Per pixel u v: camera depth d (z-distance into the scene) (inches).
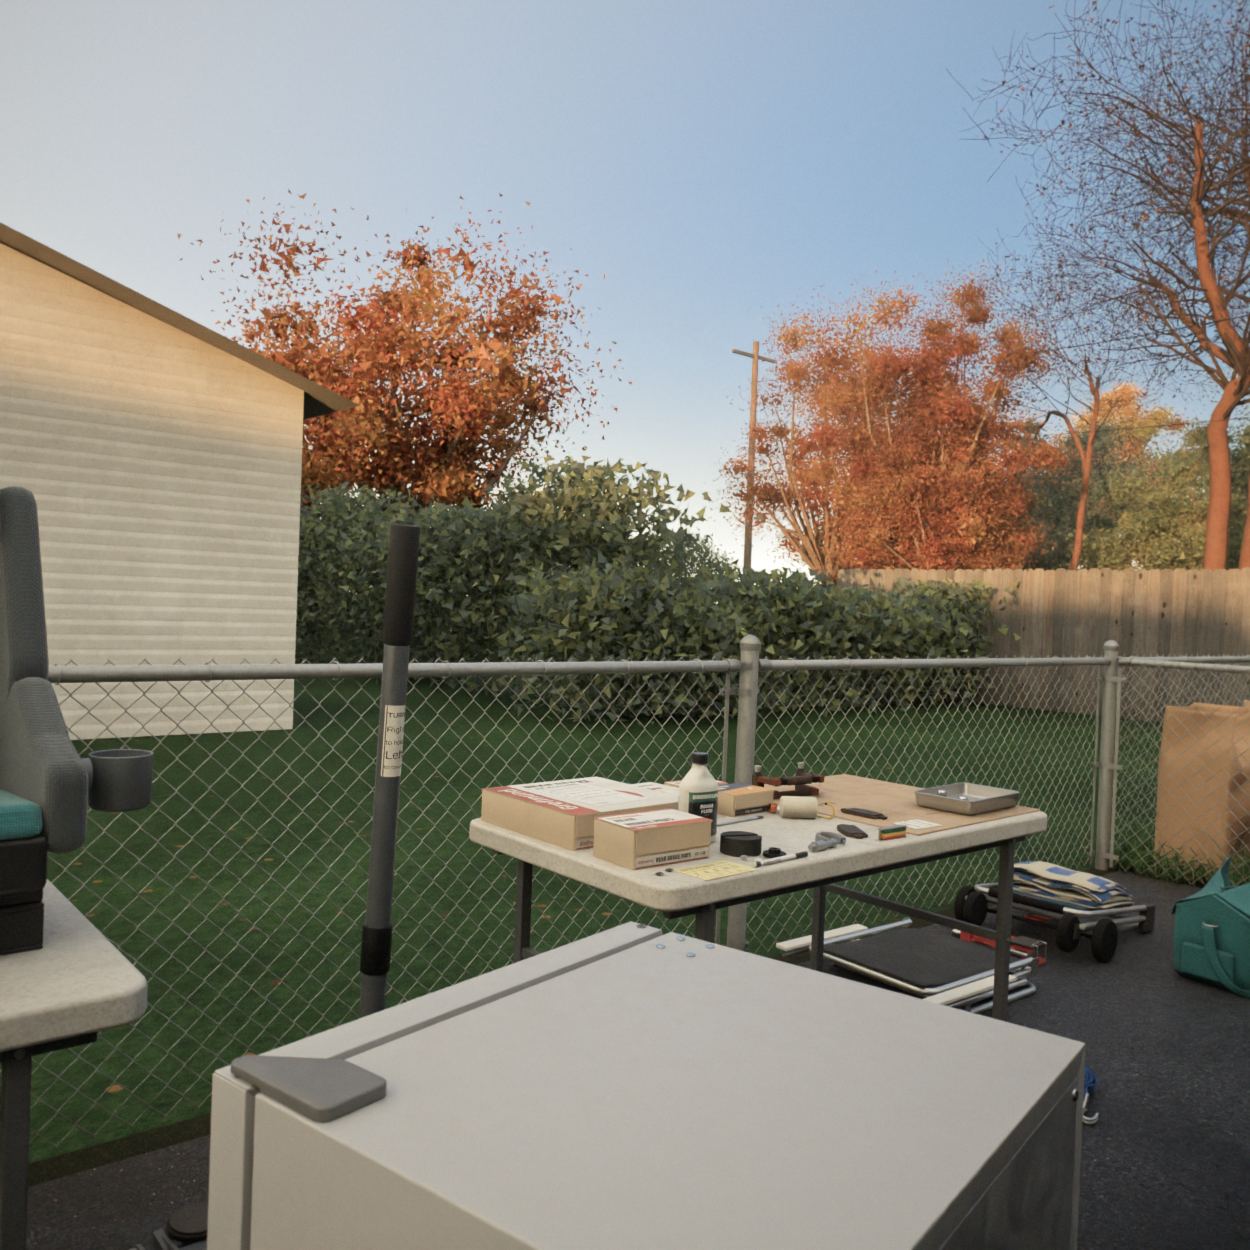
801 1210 22.98
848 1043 31.97
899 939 138.86
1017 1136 27.34
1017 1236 27.68
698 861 72.75
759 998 35.39
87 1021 44.75
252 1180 27.87
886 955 132.67
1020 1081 29.80
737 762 134.38
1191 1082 107.68
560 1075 29.08
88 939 52.07
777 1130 26.47
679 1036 32.02
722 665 131.02
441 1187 23.35
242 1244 27.71
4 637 57.51
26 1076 44.30
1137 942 154.14
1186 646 478.24
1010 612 544.67
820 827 85.72
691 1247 21.51
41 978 46.73
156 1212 78.54
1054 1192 30.43
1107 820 198.36
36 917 50.22
